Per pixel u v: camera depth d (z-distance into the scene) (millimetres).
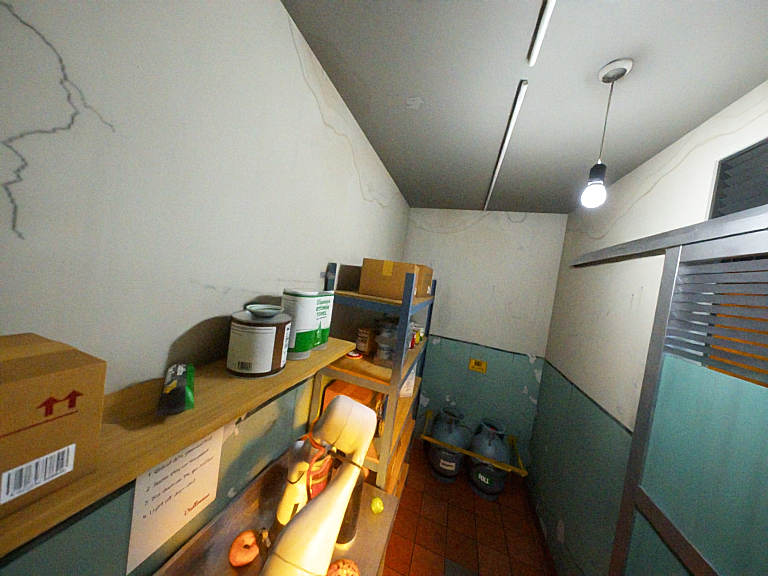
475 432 2336
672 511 799
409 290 1026
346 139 1169
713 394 730
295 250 934
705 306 791
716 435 706
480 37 737
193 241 581
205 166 582
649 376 957
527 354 2201
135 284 489
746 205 779
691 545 718
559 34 698
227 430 753
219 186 621
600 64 768
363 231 1514
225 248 661
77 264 412
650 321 1048
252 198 719
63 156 382
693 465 756
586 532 1253
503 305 2271
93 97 402
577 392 1537
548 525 1646
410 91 987
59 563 443
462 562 1532
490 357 2302
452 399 2409
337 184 1150
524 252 2220
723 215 852
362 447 448
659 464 870
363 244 1542
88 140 403
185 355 601
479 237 2347
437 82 924
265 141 733
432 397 2473
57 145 375
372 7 696
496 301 2291
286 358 754
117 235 453
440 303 2460
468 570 1493
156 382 534
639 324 1108
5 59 325
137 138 460
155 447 363
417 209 2549
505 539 1716
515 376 2231
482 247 2337
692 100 848
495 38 734
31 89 346
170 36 485
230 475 790
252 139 691
